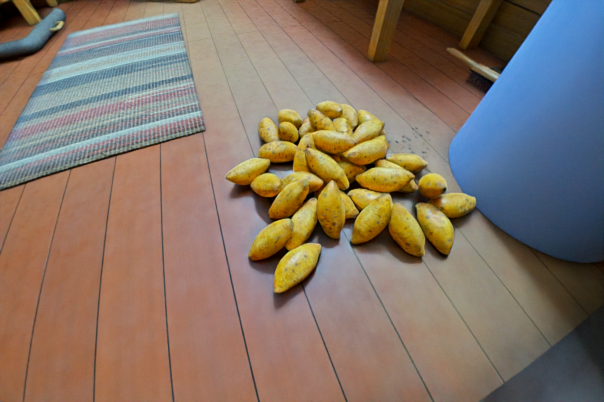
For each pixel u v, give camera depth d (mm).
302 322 346
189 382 298
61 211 451
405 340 333
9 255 391
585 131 275
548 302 363
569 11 270
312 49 911
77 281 371
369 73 800
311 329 341
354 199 445
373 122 522
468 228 444
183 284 374
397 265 400
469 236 434
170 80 747
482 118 442
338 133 446
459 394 294
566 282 382
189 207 462
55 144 563
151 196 477
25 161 527
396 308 359
